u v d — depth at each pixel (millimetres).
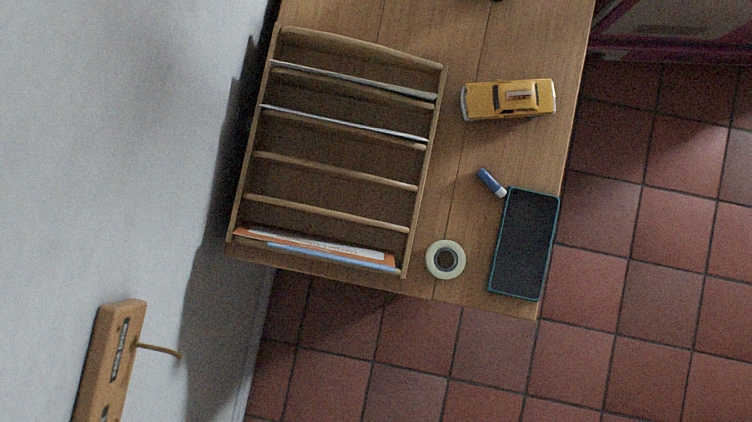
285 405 1704
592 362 1706
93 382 535
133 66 510
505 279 922
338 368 1709
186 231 782
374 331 1716
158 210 654
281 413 1703
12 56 343
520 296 919
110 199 521
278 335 1717
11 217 376
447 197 941
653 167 1746
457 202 941
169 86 607
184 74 645
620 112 1759
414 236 937
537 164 944
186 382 970
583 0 963
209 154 815
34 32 360
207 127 778
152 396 787
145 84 544
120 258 573
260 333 1707
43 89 382
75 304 496
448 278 913
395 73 948
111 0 447
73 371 520
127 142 532
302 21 964
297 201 934
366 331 1716
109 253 544
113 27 459
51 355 472
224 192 954
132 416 718
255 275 1488
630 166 1747
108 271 550
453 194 942
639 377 1702
